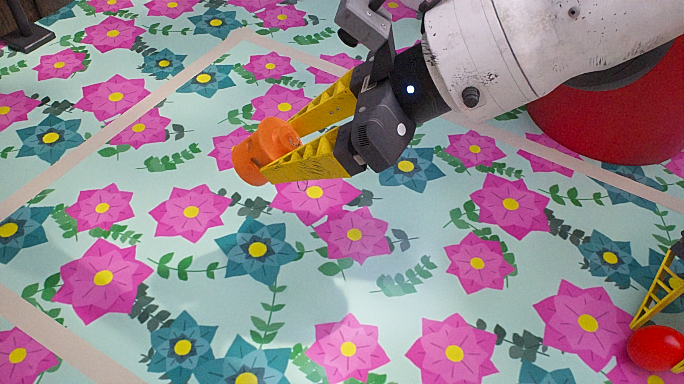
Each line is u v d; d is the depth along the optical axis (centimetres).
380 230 67.7
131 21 96.5
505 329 59.3
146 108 81.2
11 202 68.4
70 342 56.5
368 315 59.8
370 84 39.8
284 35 95.4
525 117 83.1
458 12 34.9
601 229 69.1
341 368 55.7
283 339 57.6
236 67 88.7
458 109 38.4
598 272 64.7
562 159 77.3
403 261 64.7
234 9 100.4
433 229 68.1
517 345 58.1
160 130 78.2
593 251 66.7
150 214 68.0
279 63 89.9
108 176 72.0
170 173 72.7
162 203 69.3
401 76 38.3
